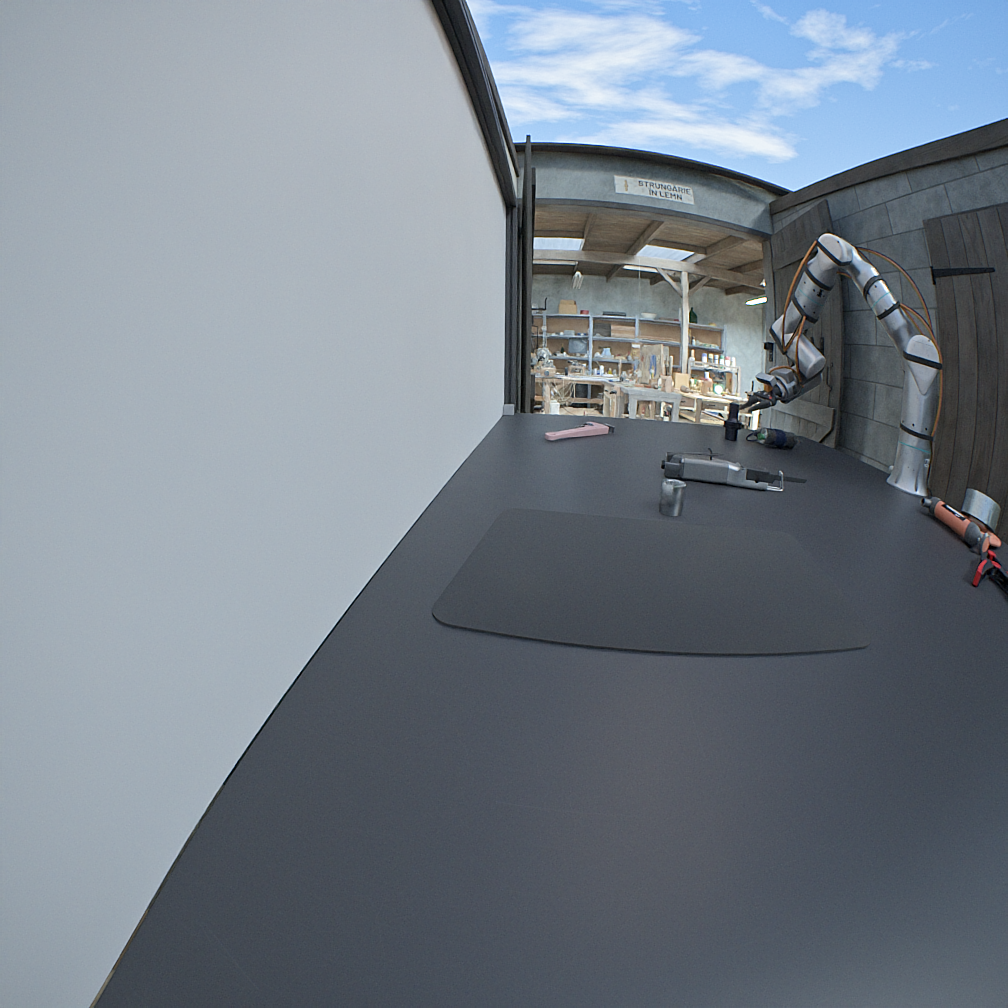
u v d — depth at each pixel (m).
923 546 0.351
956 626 0.172
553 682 0.235
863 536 0.413
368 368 0.327
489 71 0.938
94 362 0.077
